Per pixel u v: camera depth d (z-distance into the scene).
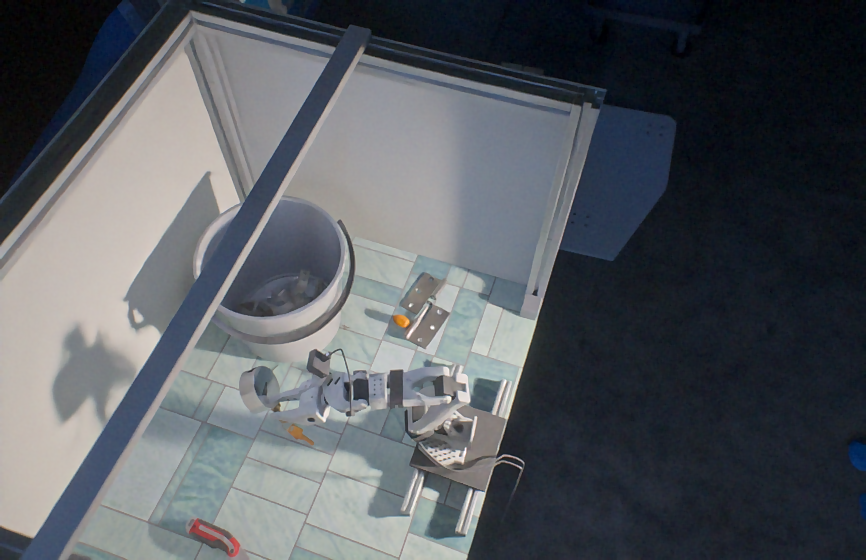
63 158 0.993
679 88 3.054
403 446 1.364
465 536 1.274
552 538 2.093
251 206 0.929
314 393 1.156
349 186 1.472
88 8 1.248
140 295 1.323
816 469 2.202
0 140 1.147
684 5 3.068
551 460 2.213
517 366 1.451
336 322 1.444
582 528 2.107
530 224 1.371
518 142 1.200
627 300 2.512
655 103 3.011
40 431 1.167
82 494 0.735
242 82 1.319
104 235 1.171
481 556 2.067
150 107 1.192
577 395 2.325
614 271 2.576
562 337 2.436
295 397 1.201
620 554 2.071
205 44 1.222
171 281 1.413
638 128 2.831
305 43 1.126
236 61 1.277
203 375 1.446
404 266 1.581
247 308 1.500
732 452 2.227
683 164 2.836
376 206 1.498
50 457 1.213
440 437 1.292
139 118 1.172
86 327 1.198
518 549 2.077
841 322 2.463
